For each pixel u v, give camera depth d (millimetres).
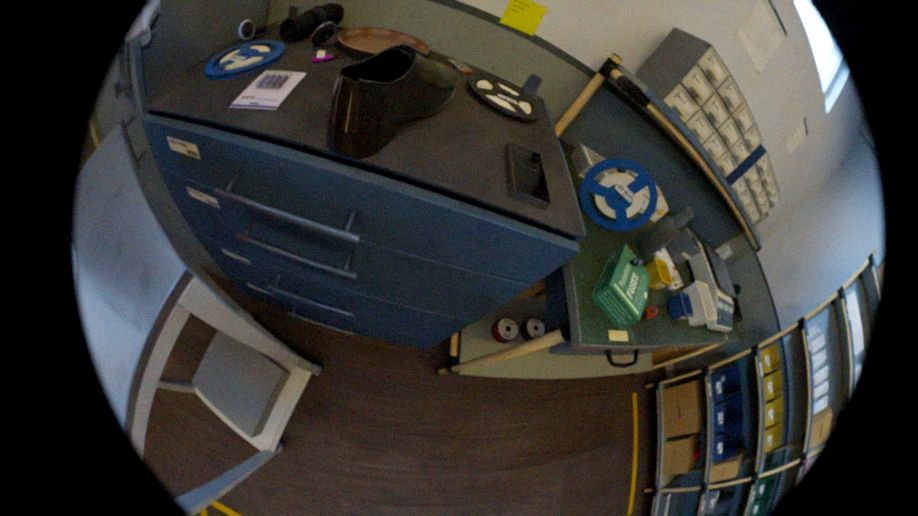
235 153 230
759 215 671
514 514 709
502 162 376
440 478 749
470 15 486
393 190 292
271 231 372
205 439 341
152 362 54
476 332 1016
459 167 328
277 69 289
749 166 515
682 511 632
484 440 927
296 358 447
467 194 308
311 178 274
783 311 818
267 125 230
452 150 342
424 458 786
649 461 1089
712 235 1120
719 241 1162
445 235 357
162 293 76
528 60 582
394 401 891
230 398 391
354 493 566
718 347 1276
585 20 464
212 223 362
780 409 450
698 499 607
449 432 898
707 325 607
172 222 420
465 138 371
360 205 313
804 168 556
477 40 544
